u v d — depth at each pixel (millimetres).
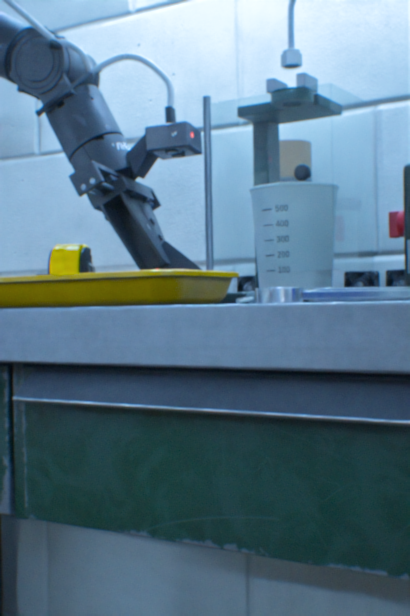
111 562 1374
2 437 631
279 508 506
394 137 1110
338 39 1150
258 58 1217
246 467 518
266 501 511
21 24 804
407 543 464
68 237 1416
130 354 528
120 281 596
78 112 768
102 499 580
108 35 1365
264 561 1220
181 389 530
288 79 1192
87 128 766
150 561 1331
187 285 594
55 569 1439
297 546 500
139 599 1344
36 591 1464
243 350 484
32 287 643
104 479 579
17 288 651
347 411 461
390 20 1111
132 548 1350
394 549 468
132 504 566
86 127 766
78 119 767
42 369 608
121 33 1351
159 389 538
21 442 626
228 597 1256
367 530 477
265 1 1210
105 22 1372
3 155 1495
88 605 1401
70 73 780
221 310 492
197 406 511
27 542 1475
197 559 1284
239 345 486
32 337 573
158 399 531
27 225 1466
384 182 1119
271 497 509
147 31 1323
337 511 486
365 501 477
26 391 593
